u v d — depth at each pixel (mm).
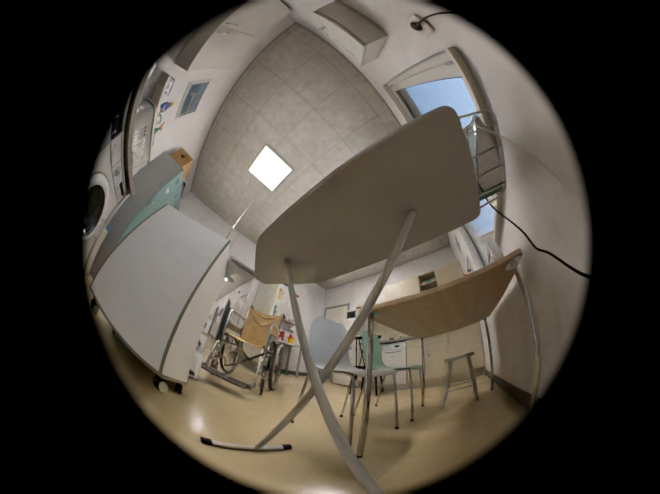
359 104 1496
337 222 480
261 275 803
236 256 3206
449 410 484
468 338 1485
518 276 294
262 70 1070
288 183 2474
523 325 307
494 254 431
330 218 471
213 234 758
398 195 388
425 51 196
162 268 406
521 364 216
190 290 466
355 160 336
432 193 366
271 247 606
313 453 230
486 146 232
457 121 213
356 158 333
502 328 610
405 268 3658
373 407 957
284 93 1393
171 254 483
